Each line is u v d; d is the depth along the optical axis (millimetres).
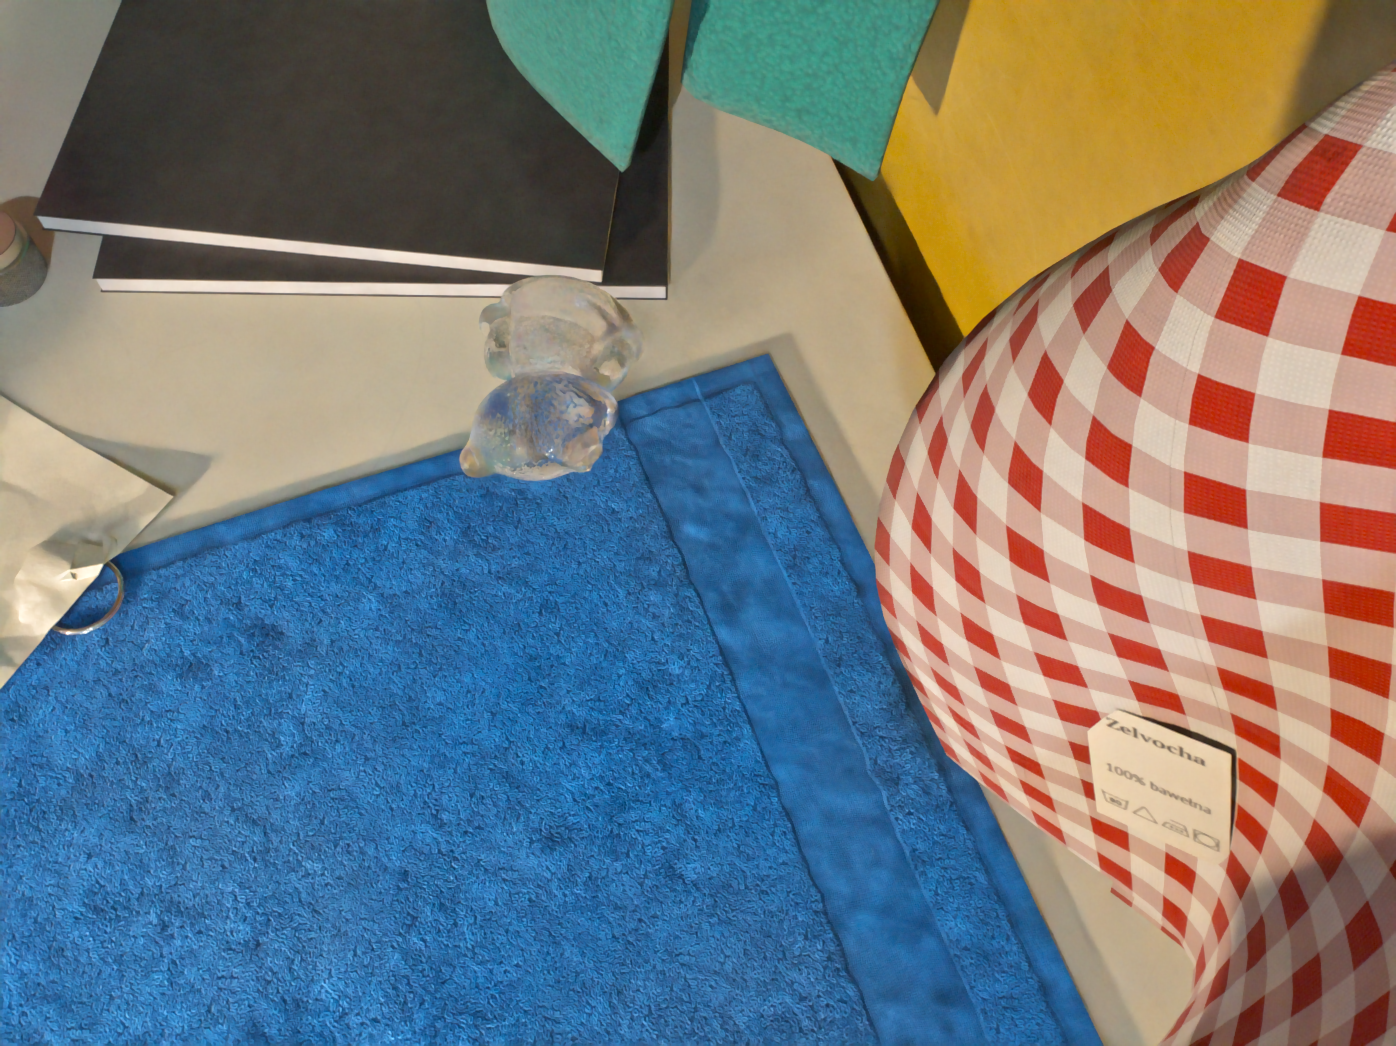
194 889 428
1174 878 266
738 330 537
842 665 467
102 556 475
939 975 419
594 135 507
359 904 426
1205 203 157
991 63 460
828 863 434
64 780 444
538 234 535
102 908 424
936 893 431
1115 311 170
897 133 556
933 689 281
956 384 226
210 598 475
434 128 560
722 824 440
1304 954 213
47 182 543
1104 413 174
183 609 473
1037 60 429
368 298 542
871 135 475
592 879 431
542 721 455
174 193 541
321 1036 408
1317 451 150
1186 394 157
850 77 464
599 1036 409
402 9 592
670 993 415
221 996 413
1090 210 422
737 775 448
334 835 436
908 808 443
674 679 463
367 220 537
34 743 449
